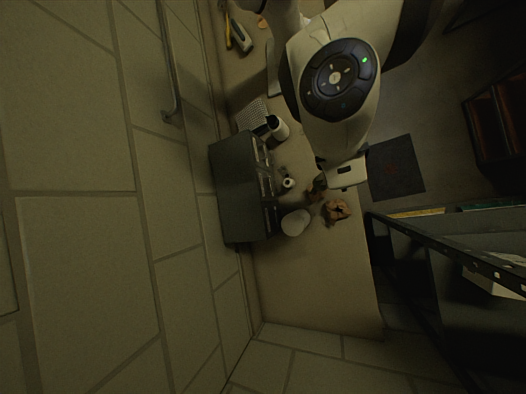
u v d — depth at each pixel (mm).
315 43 172
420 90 1223
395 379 535
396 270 910
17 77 289
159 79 562
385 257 1275
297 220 587
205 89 796
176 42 666
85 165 352
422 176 1249
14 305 252
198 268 585
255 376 622
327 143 198
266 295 884
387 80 1302
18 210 269
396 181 1313
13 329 249
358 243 681
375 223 1289
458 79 1136
